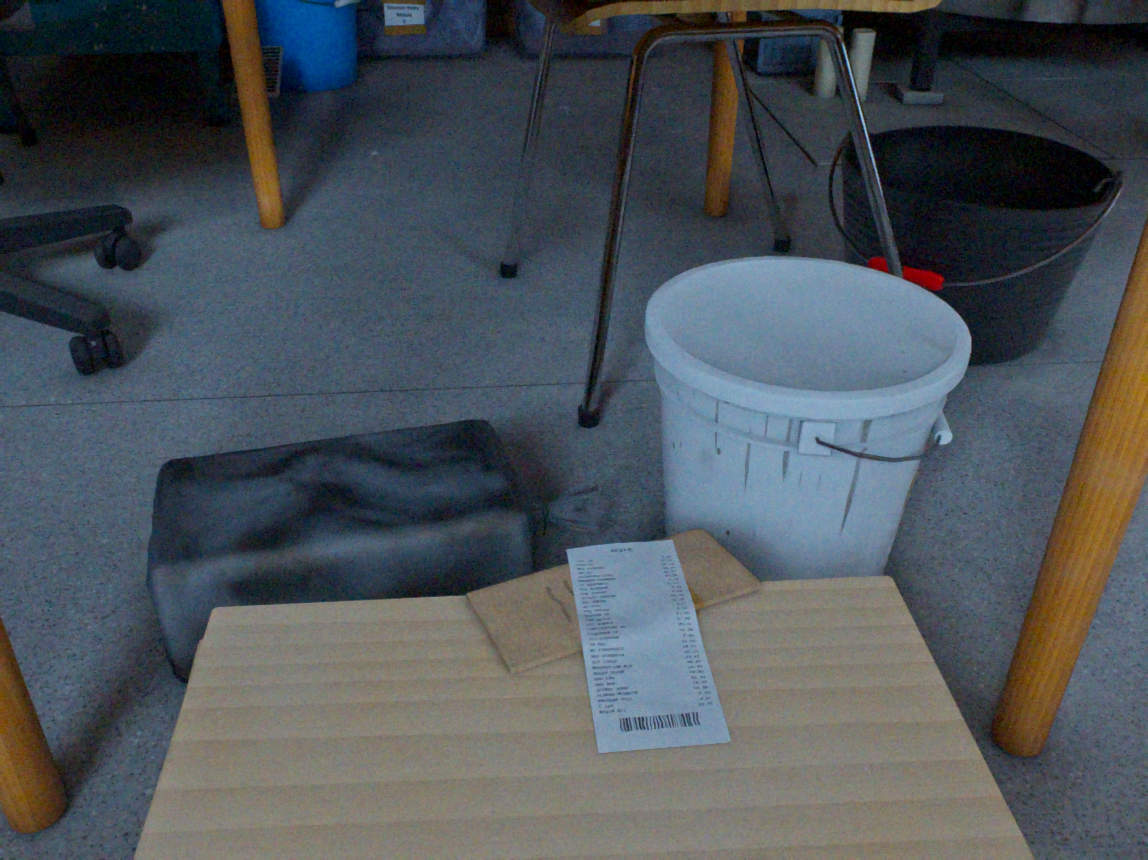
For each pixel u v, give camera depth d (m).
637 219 1.762
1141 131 2.203
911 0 1.060
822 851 0.493
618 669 0.590
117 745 0.812
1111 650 0.910
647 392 1.276
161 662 0.887
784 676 0.588
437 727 0.555
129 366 1.319
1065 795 0.780
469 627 0.619
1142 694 0.867
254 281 1.538
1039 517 1.070
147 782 0.782
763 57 2.556
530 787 0.523
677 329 0.861
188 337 1.386
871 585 0.654
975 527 1.055
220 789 0.520
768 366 0.810
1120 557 1.017
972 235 1.209
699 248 1.659
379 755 0.539
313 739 0.547
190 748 0.541
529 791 0.521
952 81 2.541
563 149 2.079
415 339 1.388
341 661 0.595
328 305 1.472
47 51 2.045
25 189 1.856
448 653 0.601
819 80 2.388
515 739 0.548
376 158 2.020
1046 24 2.312
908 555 1.017
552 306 1.476
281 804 0.513
